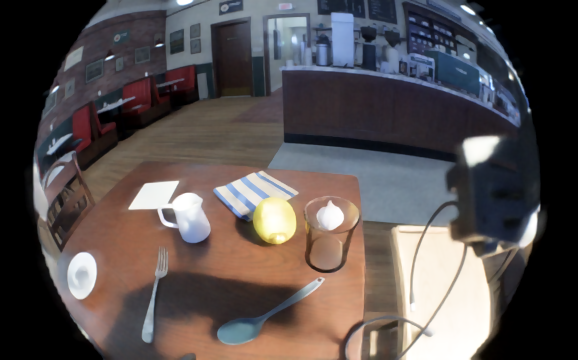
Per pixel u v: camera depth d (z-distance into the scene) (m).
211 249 0.388
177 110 4.867
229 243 0.402
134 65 4.025
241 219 0.455
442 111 1.992
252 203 0.498
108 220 0.438
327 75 2.164
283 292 0.314
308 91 2.313
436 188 1.805
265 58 4.788
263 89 5.240
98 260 0.321
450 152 2.201
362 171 2.098
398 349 0.192
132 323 0.224
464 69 1.651
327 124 2.473
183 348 0.214
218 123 3.555
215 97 5.592
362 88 2.150
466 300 0.214
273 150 2.539
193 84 5.289
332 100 2.302
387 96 2.115
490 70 0.070
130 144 3.134
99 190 1.929
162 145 2.905
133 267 0.330
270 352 0.226
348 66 2.147
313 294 0.309
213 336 0.242
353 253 0.373
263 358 0.218
